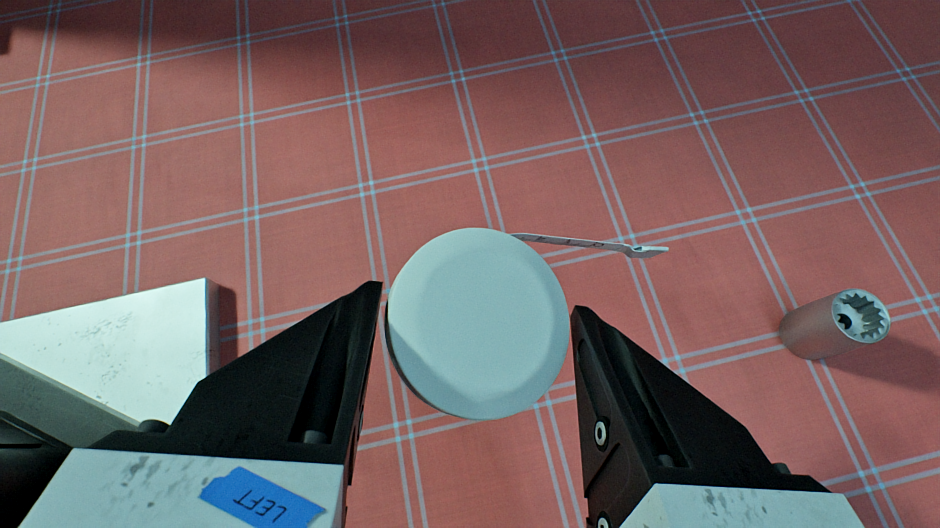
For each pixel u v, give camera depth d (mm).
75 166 340
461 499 253
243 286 301
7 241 319
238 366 98
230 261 308
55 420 251
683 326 282
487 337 128
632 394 120
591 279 295
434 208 317
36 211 327
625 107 341
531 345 132
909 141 322
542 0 382
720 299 287
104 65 374
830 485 248
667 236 303
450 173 326
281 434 86
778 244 298
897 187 310
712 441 105
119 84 366
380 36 374
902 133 325
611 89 347
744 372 271
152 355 272
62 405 254
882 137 324
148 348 274
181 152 341
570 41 365
